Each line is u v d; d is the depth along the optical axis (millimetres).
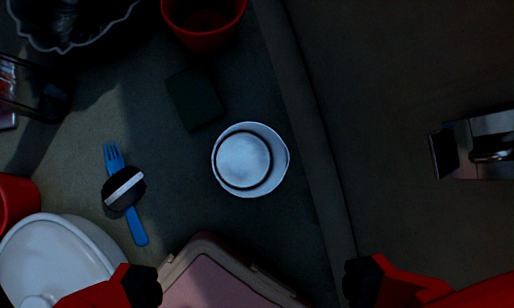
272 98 396
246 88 392
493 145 121
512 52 94
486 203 134
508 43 95
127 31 317
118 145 359
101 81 359
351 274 91
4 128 317
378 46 222
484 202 136
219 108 361
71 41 339
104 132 357
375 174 297
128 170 353
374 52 232
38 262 215
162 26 378
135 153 363
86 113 353
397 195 260
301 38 388
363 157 315
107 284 70
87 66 356
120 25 291
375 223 323
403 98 212
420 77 182
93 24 343
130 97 366
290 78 404
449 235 181
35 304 189
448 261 182
